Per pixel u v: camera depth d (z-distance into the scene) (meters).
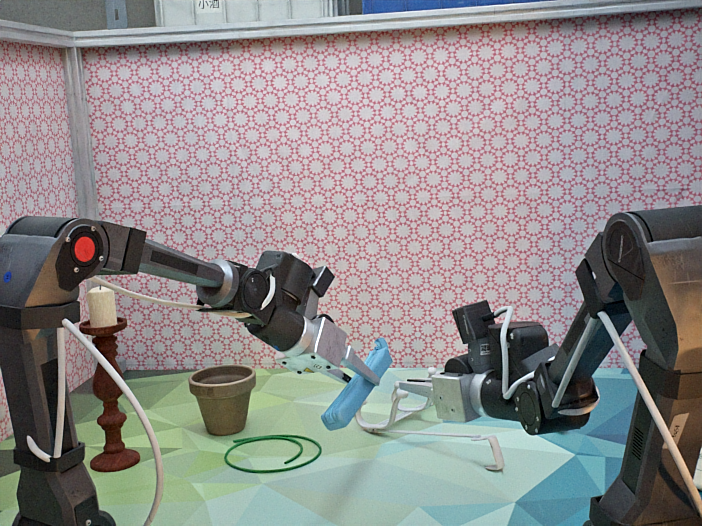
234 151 1.828
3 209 1.581
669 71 1.680
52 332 0.839
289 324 1.129
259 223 1.846
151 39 1.783
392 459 1.387
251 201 1.840
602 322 0.803
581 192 1.740
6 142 1.597
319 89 1.780
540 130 1.732
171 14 1.954
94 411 1.687
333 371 1.236
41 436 0.842
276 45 1.778
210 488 1.318
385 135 1.777
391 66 1.752
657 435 0.728
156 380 1.857
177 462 1.421
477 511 1.204
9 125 1.609
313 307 1.188
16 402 0.846
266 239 1.850
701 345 0.689
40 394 0.833
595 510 0.793
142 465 1.418
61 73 1.811
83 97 1.843
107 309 1.379
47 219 0.854
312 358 1.148
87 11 2.426
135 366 1.941
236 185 1.839
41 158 1.719
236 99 1.808
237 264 1.063
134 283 1.909
